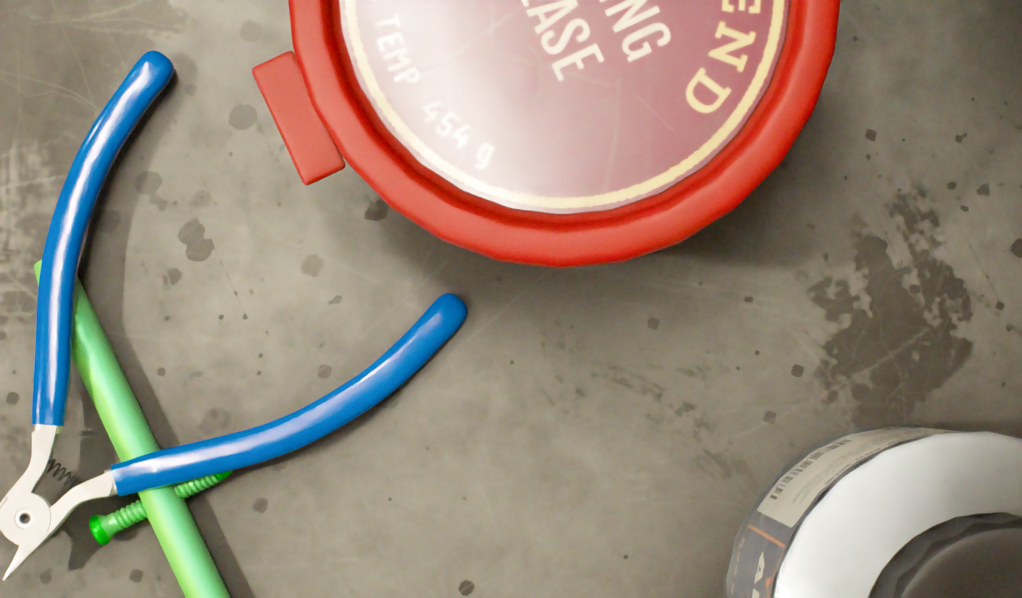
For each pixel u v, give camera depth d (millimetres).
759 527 495
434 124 437
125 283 528
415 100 438
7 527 503
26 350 527
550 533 525
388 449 526
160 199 529
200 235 529
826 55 437
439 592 525
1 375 527
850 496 435
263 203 529
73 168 515
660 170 437
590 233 435
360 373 518
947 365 527
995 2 531
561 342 527
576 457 526
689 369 527
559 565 525
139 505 517
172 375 527
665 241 435
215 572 517
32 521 504
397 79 438
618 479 526
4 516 504
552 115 437
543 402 527
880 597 410
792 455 526
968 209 529
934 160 529
